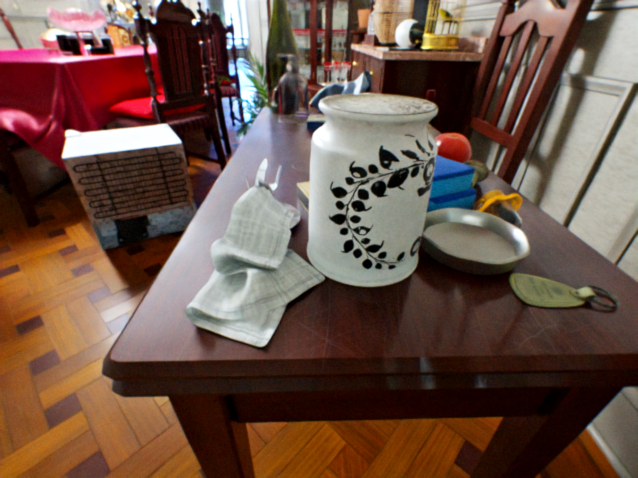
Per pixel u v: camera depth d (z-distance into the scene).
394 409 0.298
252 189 0.305
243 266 0.273
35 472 0.783
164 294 0.256
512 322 0.238
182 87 1.901
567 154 0.994
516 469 0.356
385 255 0.253
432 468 0.804
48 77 1.699
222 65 3.000
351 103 0.250
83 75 1.807
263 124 0.737
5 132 1.659
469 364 0.211
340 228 0.246
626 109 0.807
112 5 5.779
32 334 1.136
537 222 0.368
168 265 0.288
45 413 0.904
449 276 0.282
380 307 0.248
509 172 1.111
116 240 1.622
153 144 1.469
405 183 0.223
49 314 1.216
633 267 0.792
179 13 1.712
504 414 0.310
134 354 0.208
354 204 0.231
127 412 0.909
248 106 1.955
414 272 0.286
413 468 0.804
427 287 0.269
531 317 0.243
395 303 0.252
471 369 0.210
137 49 2.845
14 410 0.909
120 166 1.410
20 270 1.434
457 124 1.545
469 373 0.211
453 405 0.298
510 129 1.127
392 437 0.865
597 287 0.268
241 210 0.292
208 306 0.235
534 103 0.994
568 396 0.276
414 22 1.503
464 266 0.274
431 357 0.211
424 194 0.242
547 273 0.289
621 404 0.804
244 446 0.349
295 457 0.820
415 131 0.220
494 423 0.901
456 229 0.341
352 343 0.219
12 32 2.667
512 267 0.276
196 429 0.282
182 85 1.896
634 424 0.772
